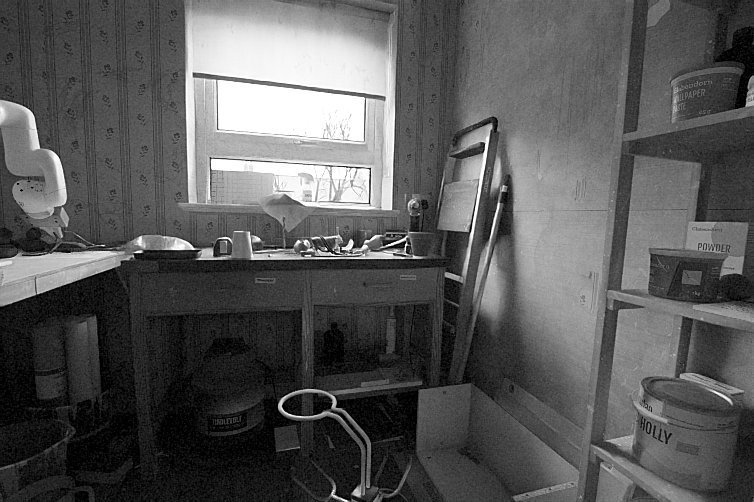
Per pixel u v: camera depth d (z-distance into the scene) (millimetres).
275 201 1758
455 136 1889
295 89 1807
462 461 1395
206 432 1397
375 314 1996
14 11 1394
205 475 1303
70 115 1491
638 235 980
